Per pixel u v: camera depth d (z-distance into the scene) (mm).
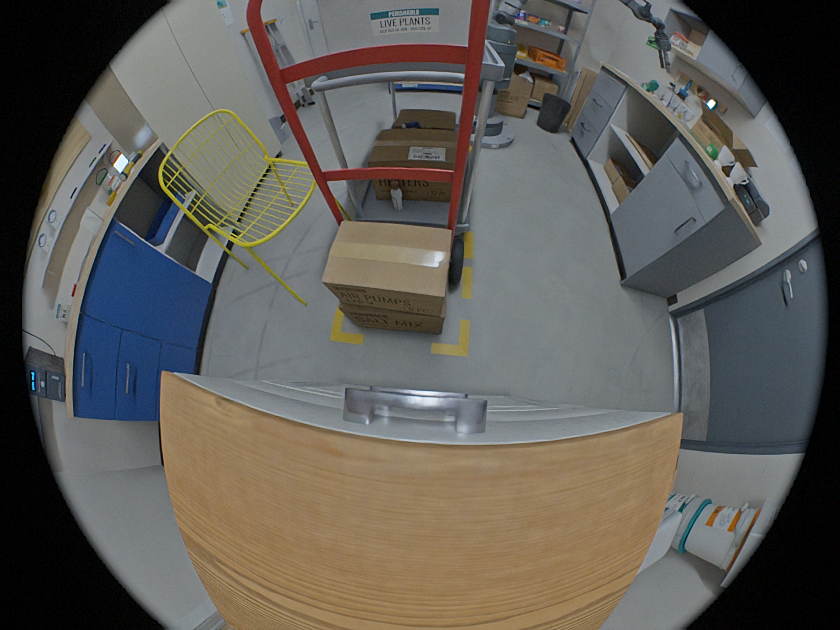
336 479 162
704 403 615
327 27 229
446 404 241
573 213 1195
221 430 168
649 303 1034
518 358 964
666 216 626
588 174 1328
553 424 262
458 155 385
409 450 171
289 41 925
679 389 867
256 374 939
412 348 979
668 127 602
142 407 447
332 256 589
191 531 112
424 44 178
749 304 340
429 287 563
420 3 187
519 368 952
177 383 178
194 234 1039
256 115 912
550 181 1270
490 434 226
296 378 940
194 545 103
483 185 1234
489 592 120
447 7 195
